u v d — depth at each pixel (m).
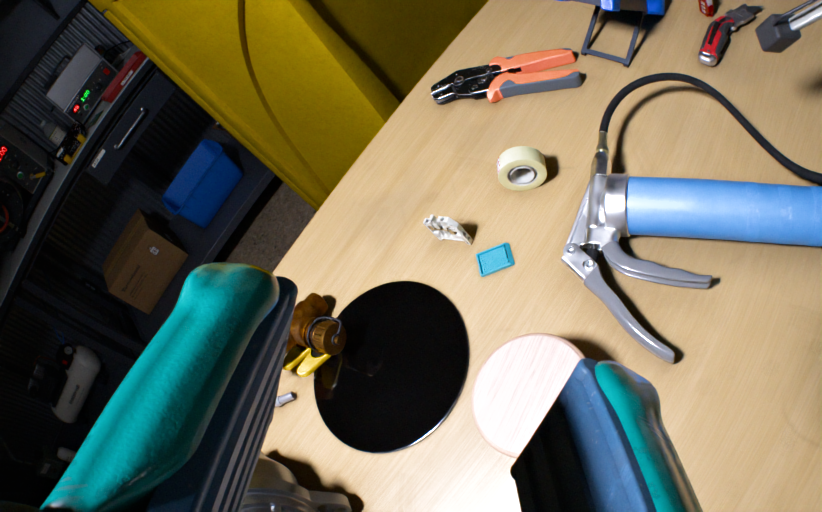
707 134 0.454
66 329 1.521
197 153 2.077
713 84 0.473
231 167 1.982
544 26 0.665
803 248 0.342
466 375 0.479
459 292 0.530
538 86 0.596
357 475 0.485
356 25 0.947
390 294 0.572
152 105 1.471
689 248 0.417
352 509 0.467
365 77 0.969
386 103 1.037
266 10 0.811
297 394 0.575
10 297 1.277
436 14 1.163
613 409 0.055
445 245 0.569
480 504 0.409
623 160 0.499
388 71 1.054
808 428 0.280
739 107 0.441
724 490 0.297
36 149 1.534
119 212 2.114
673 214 0.392
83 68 1.406
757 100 0.430
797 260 0.342
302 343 0.543
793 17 0.267
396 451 0.476
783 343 0.321
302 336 0.537
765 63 0.440
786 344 0.319
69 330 1.533
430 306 0.537
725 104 0.404
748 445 0.303
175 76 1.114
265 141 1.332
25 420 1.992
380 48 1.019
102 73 1.475
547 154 0.555
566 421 0.062
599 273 0.426
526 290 0.491
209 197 1.959
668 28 0.545
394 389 0.510
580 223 0.461
